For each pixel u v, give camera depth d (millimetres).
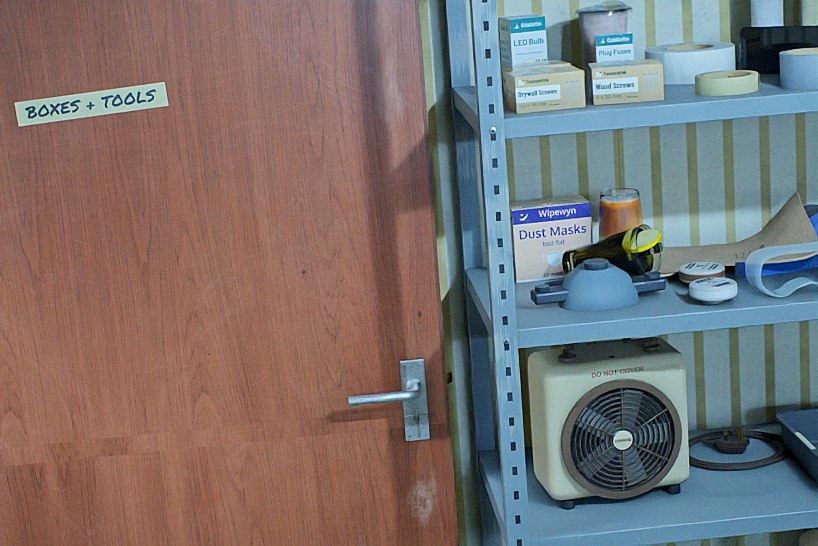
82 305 2636
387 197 2634
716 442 2783
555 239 2676
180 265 2634
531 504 2631
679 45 2641
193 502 2730
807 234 2632
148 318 2650
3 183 2581
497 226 2370
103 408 2680
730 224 2855
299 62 2572
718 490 2627
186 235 2623
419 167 2626
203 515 2737
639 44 2768
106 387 2672
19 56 2536
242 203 2618
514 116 2354
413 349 2697
